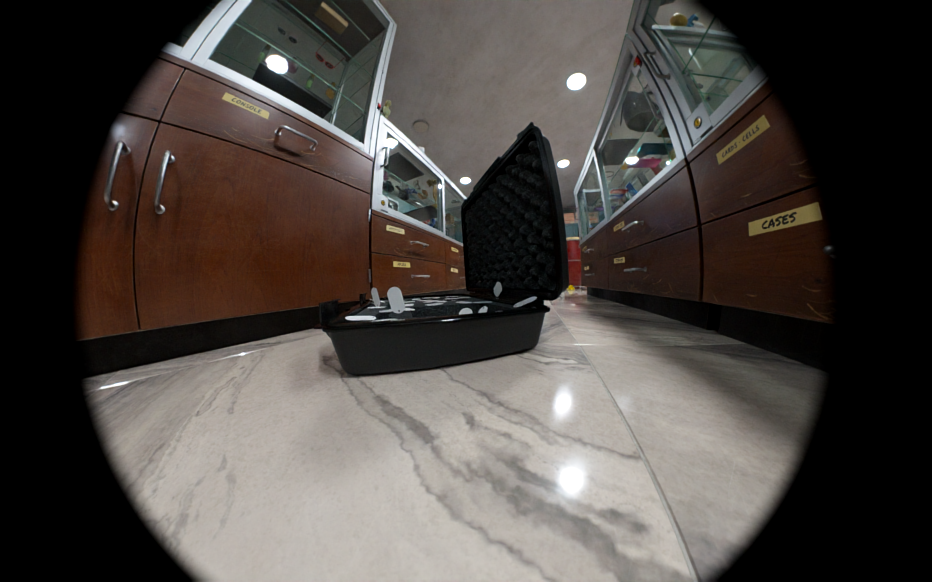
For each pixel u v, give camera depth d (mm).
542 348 295
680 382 120
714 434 52
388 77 1216
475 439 117
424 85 1386
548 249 303
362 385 193
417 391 187
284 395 148
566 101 1454
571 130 1939
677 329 276
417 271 916
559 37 716
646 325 345
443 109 1778
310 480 68
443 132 2230
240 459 61
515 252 424
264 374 182
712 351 150
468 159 2963
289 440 94
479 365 251
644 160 487
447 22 699
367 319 258
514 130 2142
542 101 1535
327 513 52
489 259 520
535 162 281
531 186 317
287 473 67
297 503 52
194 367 145
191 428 61
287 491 56
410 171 1091
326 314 254
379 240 672
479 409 154
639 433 86
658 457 62
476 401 167
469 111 1821
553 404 148
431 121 1986
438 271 1115
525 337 274
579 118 1674
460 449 108
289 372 201
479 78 1309
